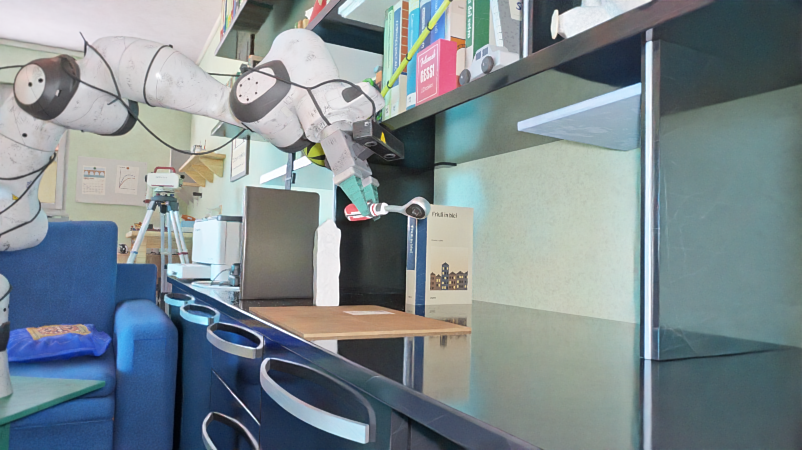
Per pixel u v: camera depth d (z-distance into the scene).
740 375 0.516
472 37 0.958
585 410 0.381
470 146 1.209
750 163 0.663
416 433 0.503
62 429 1.553
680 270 0.597
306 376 0.699
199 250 1.971
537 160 1.183
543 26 0.787
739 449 0.309
